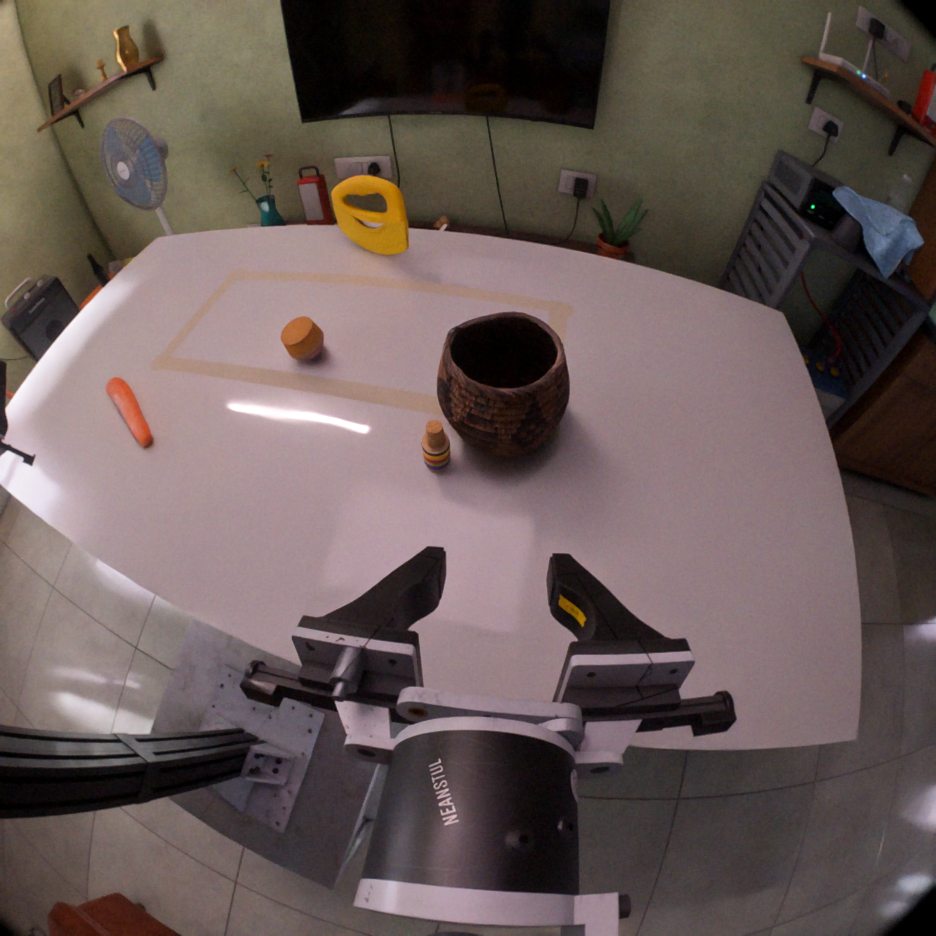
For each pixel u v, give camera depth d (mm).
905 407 888
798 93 560
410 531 442
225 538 438
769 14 394
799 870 530
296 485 474
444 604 399
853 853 475
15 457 512
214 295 703
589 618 149
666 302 656
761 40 481
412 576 169
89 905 344
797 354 598
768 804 718
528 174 1135
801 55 450
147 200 1030
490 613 393
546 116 899
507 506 455
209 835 740
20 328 1054
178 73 852
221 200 1395
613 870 698
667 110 806
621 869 697
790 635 350
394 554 428
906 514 1185
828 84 474
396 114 979
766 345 606
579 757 96
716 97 706
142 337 654
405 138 1102
